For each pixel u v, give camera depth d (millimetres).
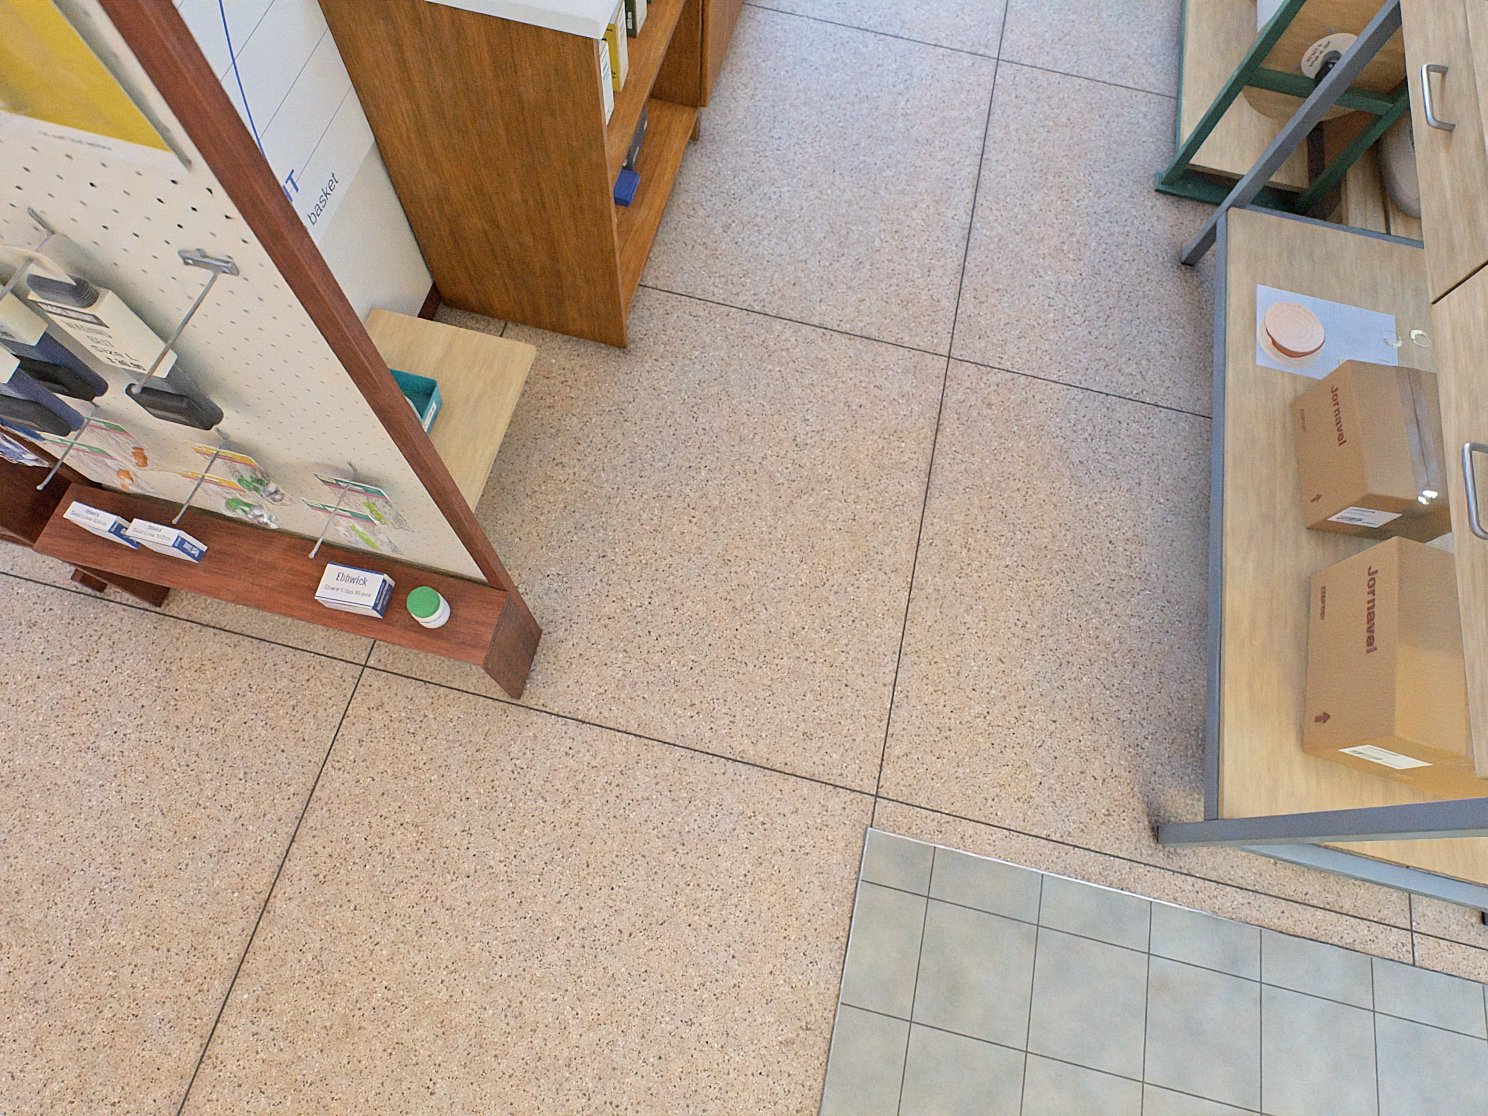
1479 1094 1416
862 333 1936
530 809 1511
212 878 1441
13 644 1570
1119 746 1610
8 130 555
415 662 1598
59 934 1397
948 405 1876
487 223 1600
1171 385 1928
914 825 1536
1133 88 2282
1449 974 1485
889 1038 1401
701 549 1716
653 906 1462
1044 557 1750
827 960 1444
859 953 1447
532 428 1799
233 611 1616
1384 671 1298
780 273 1987
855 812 1539
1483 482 1007
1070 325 1976
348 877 1453
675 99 2028
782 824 1524
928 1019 1415
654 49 1616
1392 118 1852
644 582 1683
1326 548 1569
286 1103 1326
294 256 601
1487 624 954
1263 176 1793
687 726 1581
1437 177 1214
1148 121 2239
